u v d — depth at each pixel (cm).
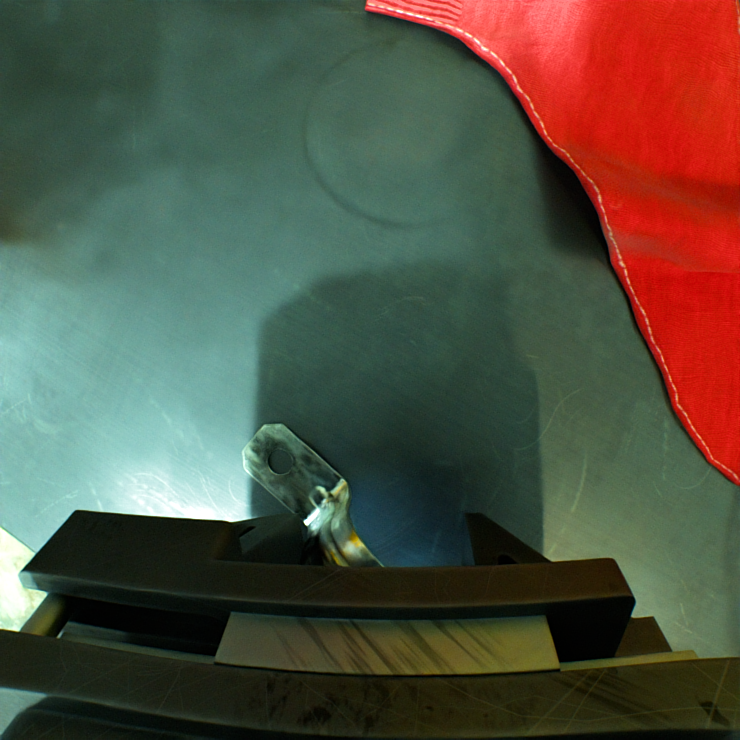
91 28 11.8
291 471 12.1
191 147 11.8
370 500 12.1
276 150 11.7
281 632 5.3
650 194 9.4
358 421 12.0
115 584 5.7
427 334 11.8
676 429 11.4
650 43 10.5
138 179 12.0
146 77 11.8
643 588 11.8
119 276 12.2
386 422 12.0
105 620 6.3
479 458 11.9
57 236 12.3
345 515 10.0
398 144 11.5
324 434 12.1
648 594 11.8
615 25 10.5
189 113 11.8
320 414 12.1
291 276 11.9
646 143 10.7
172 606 5.7
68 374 12.5
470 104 11.2
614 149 10.6
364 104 11.4
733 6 10.3
